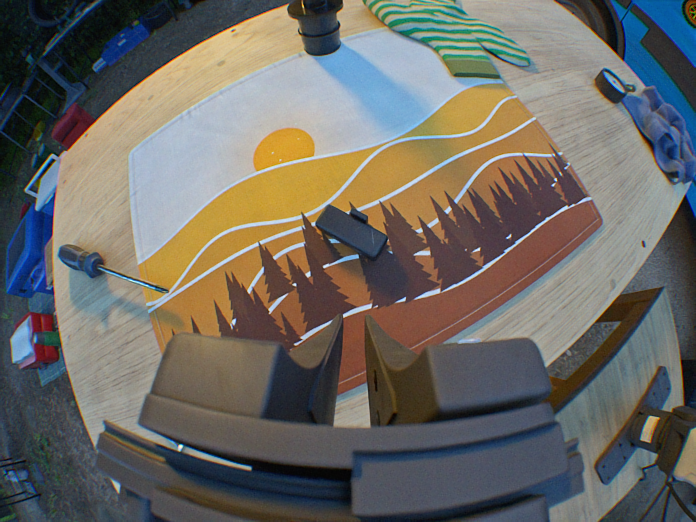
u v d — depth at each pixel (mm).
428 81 250
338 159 233
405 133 235
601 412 214
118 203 250
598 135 228
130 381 203
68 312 226
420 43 267
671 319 221
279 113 251
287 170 234
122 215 246
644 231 197
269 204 228
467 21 271
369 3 272
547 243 203
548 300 195
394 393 60
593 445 203
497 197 216
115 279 229
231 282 215
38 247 1012
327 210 207
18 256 924
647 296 265
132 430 190
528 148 225
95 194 260
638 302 280
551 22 290
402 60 260
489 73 240
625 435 187
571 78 251
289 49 281
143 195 245
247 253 220
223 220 229
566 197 211
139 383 202
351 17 292
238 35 304
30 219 982
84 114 1126
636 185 210
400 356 82
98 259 220
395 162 229
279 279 213
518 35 274
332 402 103
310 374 59
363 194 224
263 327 206
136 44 1757
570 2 718
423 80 250
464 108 239
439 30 258
